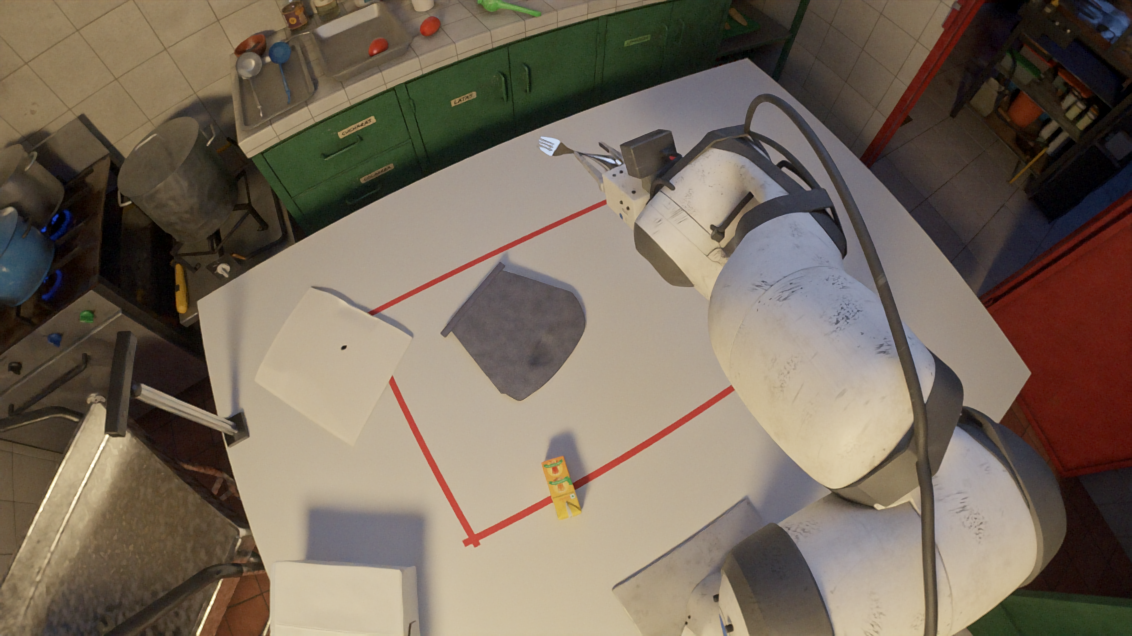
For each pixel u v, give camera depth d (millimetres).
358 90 1130
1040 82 1939
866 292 230
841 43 1756
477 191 1098
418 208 1080
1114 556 1179
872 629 158
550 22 1267
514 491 805
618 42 1500
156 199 1018
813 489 787
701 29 1627
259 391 882
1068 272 1179
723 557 732
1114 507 1206
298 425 852
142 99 1154
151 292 1235
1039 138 2134
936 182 2118
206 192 1141
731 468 814
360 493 798
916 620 153
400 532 768
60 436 1185
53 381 1011
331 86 1112
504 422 862
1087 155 1644
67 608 665
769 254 288
